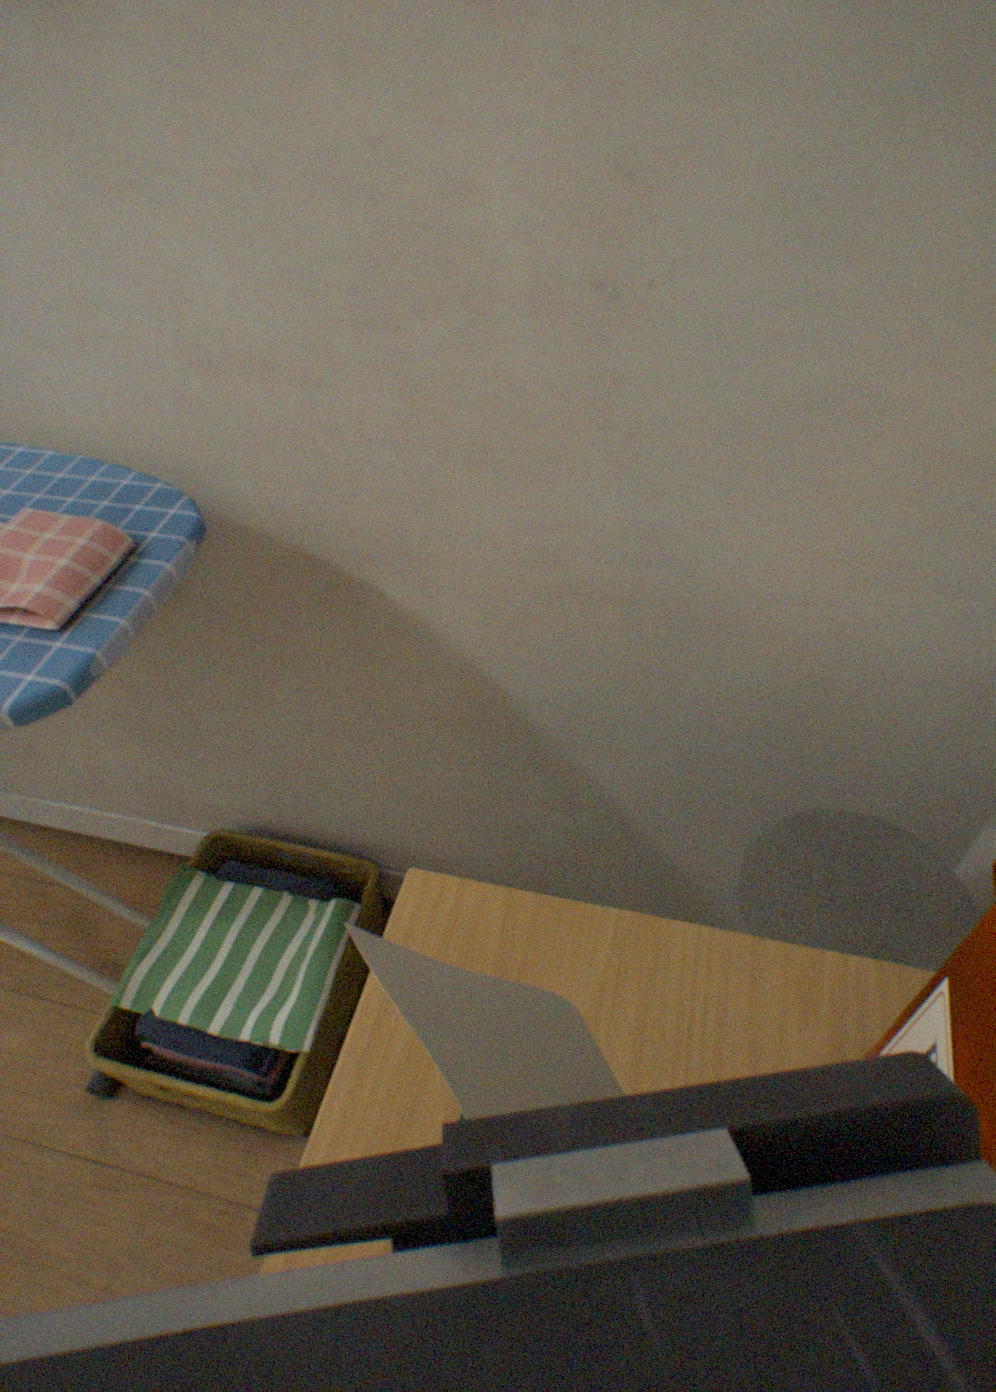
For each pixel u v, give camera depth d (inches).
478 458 29.10
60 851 59.83
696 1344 2.45
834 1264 2.65
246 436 30.83
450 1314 2.65
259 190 24.10
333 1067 48.80
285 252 25.28
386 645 37.61
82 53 22.60
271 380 28.78
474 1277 2.79
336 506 32.29
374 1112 15.50
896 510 26.65
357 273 25.23
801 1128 3.09
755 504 27.77
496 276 24.29
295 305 26.49
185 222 25.34
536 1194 2.87
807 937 27.17
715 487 27.67
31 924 55.94
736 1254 2.73
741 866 29.23
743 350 24.12
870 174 20.26
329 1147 15.12
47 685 22.55
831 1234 2.76
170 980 46.18
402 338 26.45
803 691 33.47
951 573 27.84
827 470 26.23
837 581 29.21
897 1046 12.48
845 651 31.43
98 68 22.77
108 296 27.88
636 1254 2.80
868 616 29.98
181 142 23.64
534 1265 2.81
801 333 23.38
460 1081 7.75
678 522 29.04
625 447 27.39
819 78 19.16
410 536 32.51
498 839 47.62
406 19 20.25
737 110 19.97
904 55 18.53
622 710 36.97
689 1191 2.81
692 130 20.48
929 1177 2.97
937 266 21.35
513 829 46.44
